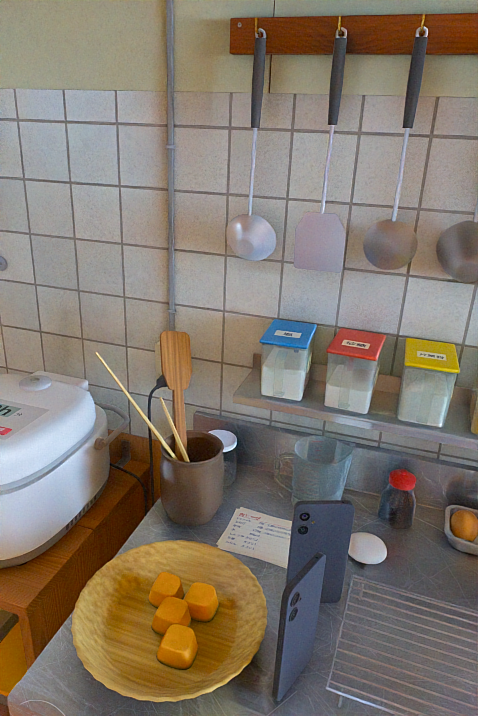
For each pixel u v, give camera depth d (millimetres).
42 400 891
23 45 880
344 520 668
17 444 765
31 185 970
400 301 833
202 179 864
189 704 586
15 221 1010
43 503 817
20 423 815
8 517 779
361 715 582
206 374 996
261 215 854
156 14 796
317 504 656
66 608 893
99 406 1062
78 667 621
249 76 785
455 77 704
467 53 679
